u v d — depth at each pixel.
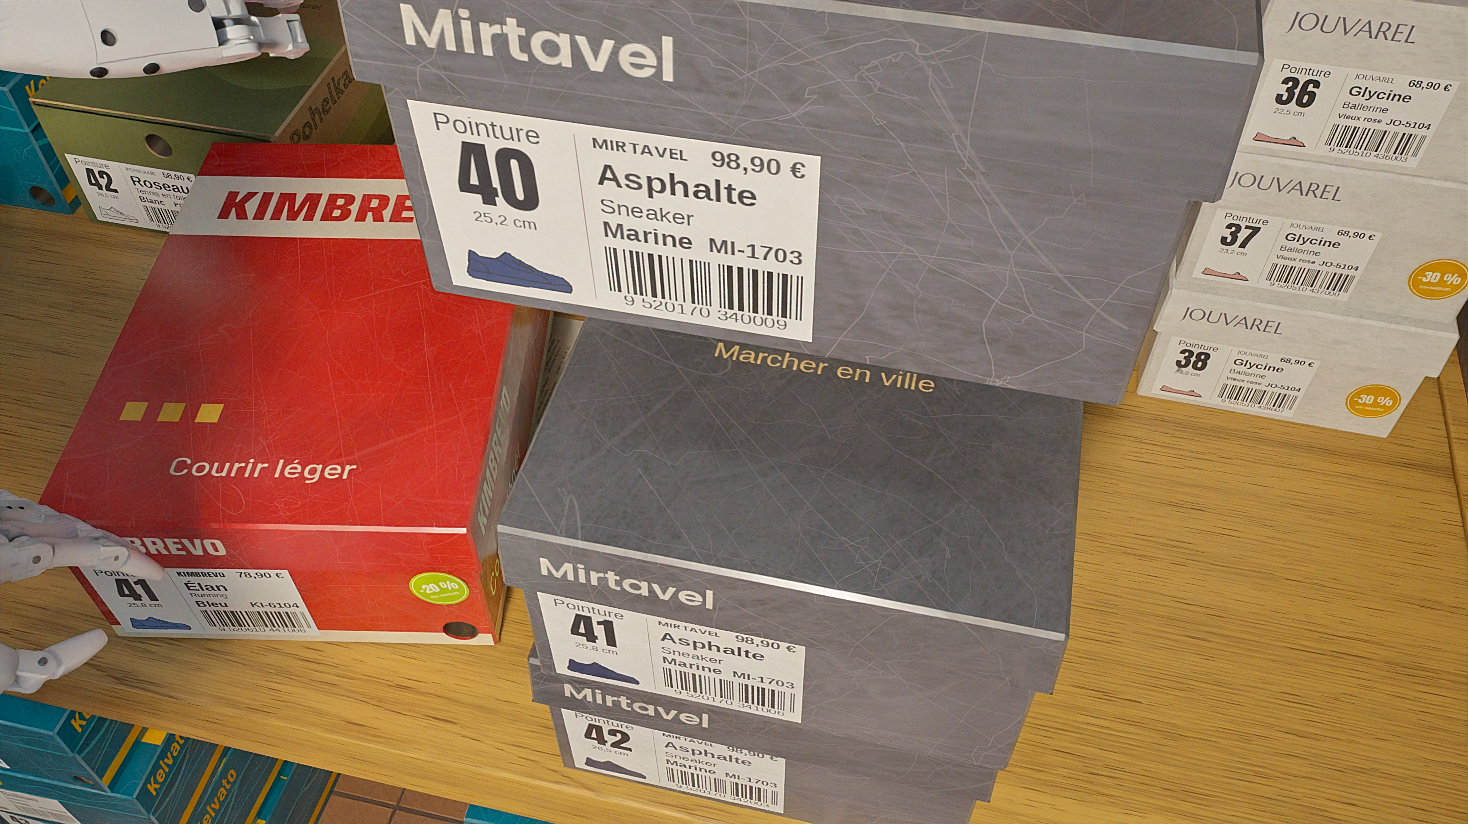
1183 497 0.834
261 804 1.375
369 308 0.775
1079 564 0.799
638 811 0.700
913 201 0.339
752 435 0.542
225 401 0.725
